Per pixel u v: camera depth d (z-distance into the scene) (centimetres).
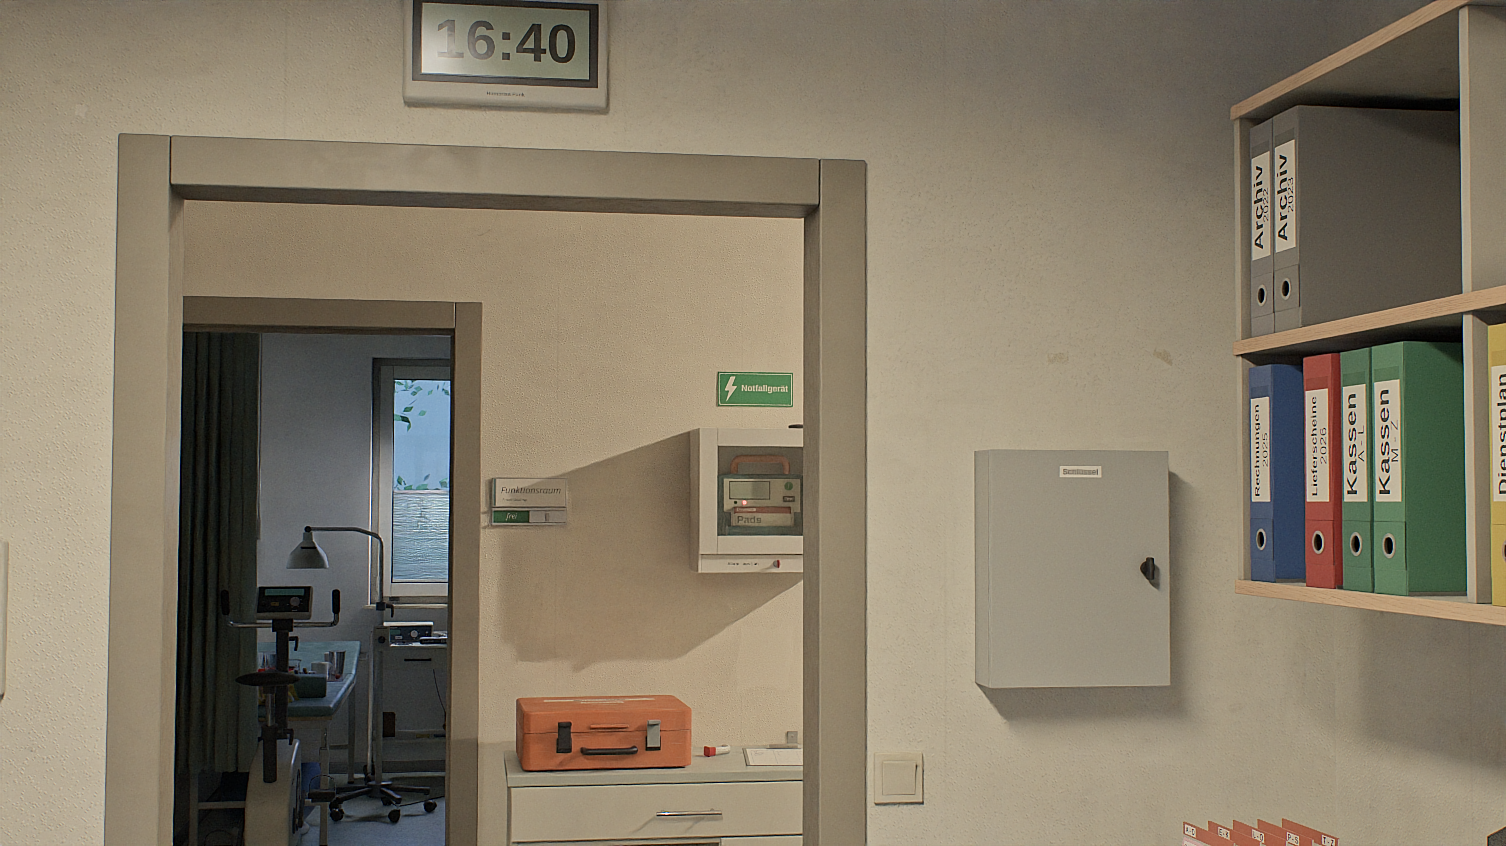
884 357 281.7
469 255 485.1
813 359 283.8
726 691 491.3
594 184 274.2
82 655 260.0
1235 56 293.7
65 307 261.8
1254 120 261.8
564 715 442.8
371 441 962.5
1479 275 200.9
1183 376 289.7
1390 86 241.8
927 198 284.0
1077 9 289.6
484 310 485.1
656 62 277.8
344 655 860.4
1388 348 218.6
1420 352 215.7
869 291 281.8
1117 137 289.7
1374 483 221.6
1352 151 244.7
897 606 280.2
